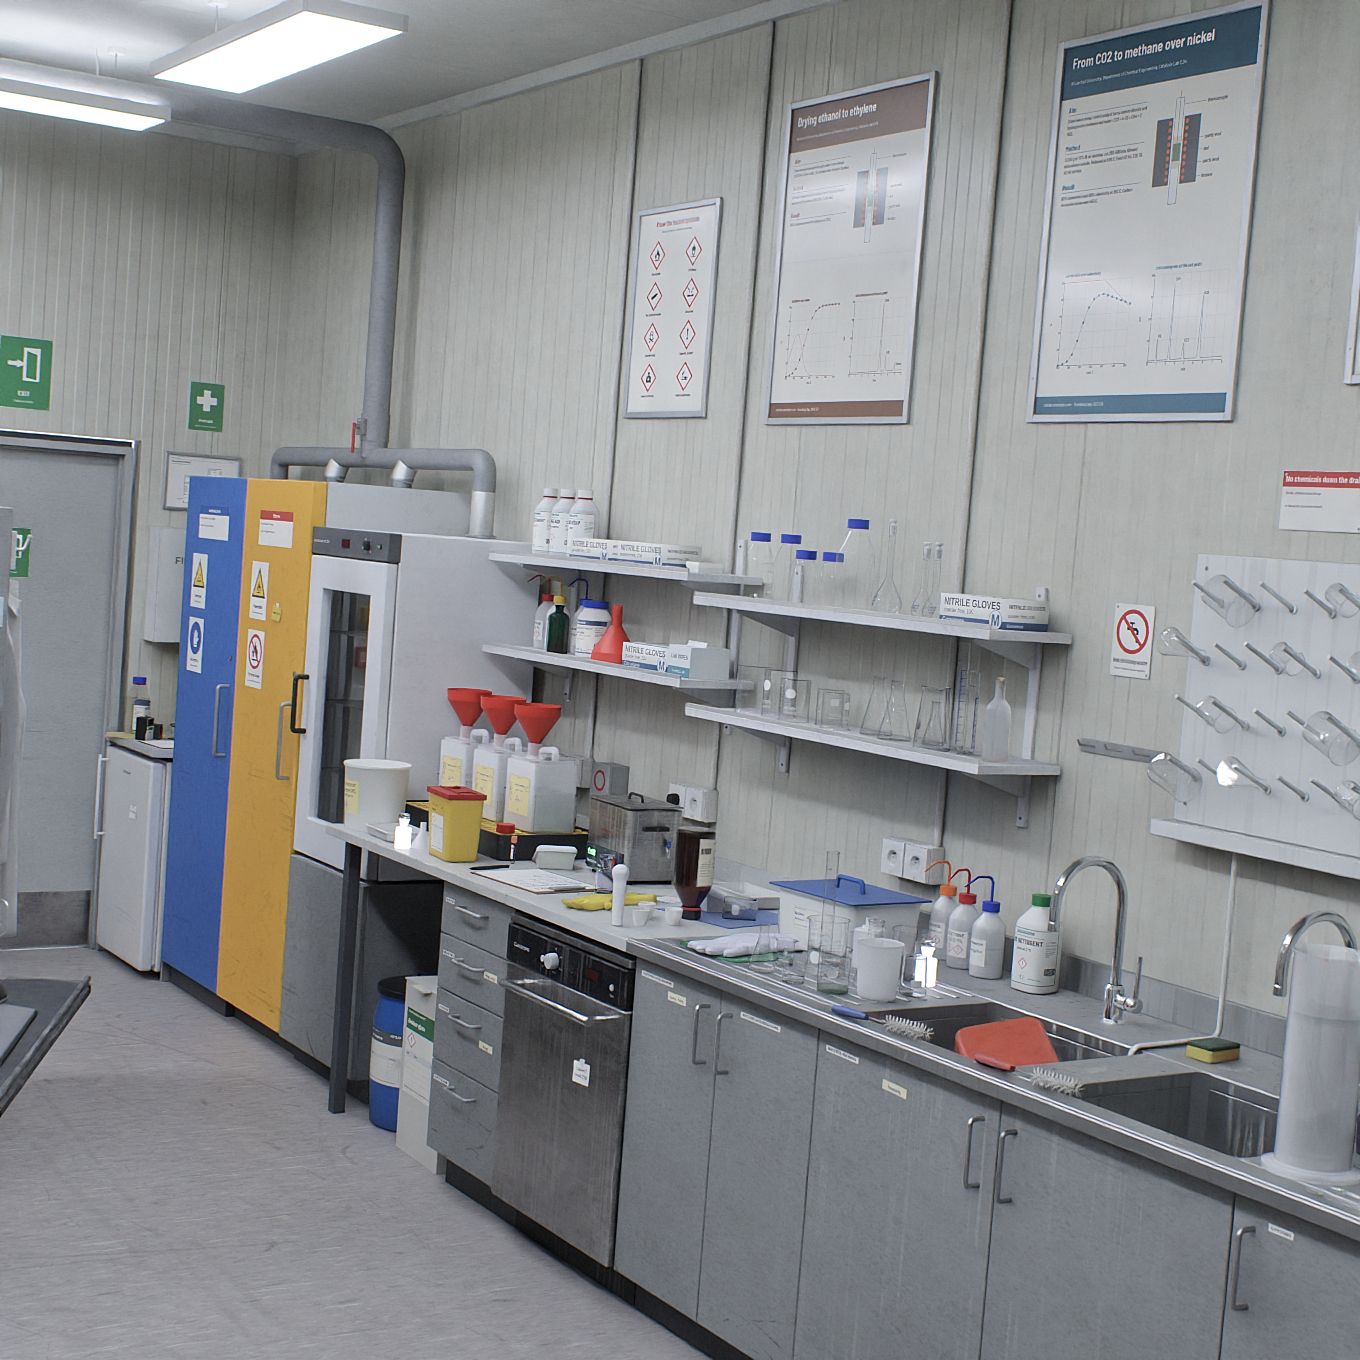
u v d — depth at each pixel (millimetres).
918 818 5261
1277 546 4320
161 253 8474
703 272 6139
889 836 5355
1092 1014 4533
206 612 7808
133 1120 6304
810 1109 4404
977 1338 3948
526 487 7015
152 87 7155
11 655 5652
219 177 8572
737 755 5935
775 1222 4498
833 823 5553
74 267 8293
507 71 7014
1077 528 4813
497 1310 4999
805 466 5701
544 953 5324
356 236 8230
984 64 5128
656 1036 4913
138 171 8392
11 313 8180
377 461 7644
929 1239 4072
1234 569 4396
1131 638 4654
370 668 6602
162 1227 5396
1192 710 4411
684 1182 4797
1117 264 4721
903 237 5364
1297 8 4314
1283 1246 3346
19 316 8197
